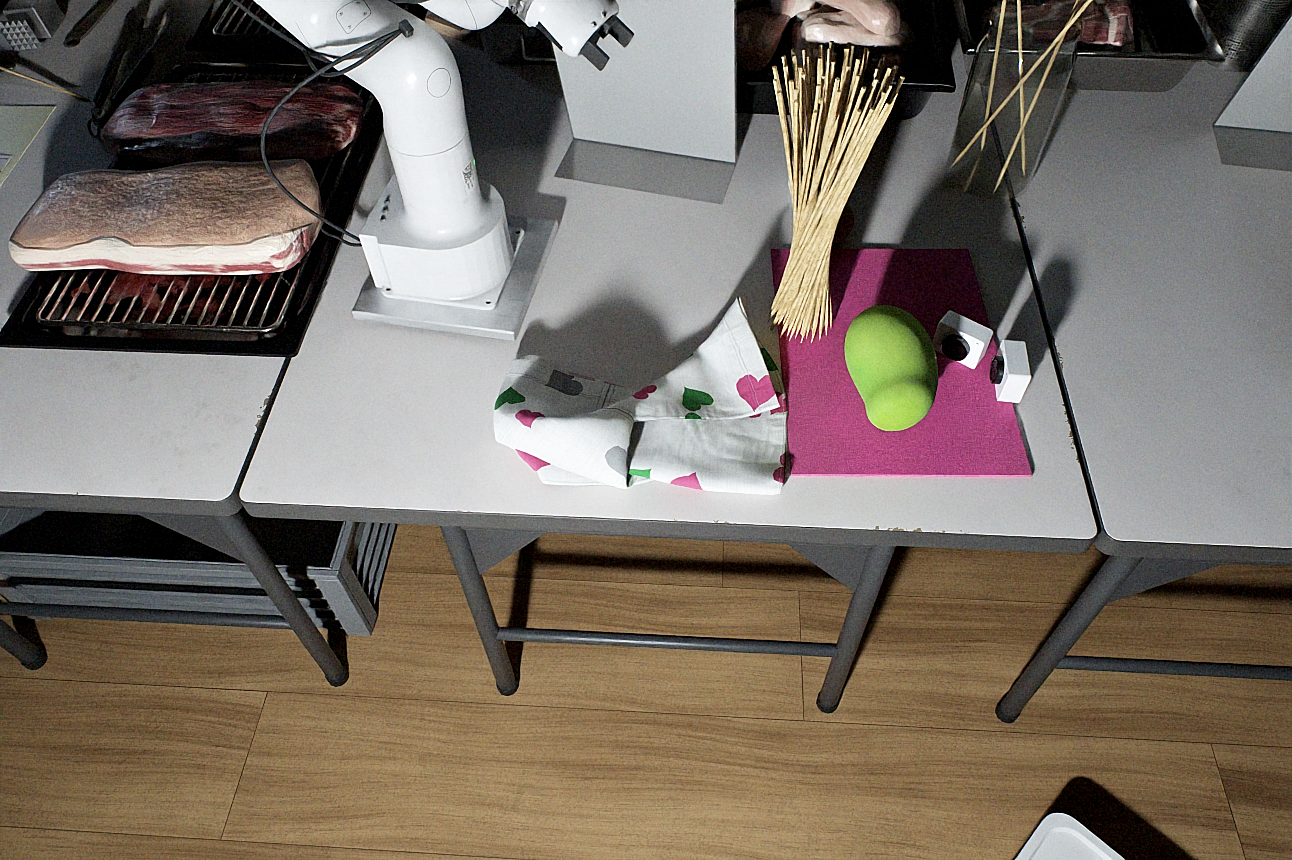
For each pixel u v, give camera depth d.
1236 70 1.280
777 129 1.222
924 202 1.129
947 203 1.127
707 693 1.529
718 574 1.661
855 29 1.257
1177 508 0.862
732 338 0.958
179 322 1.026
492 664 1.443
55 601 1.574
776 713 1.507
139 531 1.703
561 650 1.579
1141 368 0.965
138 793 1.449
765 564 1.671
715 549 1.692
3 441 0.934
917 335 0.889
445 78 0.849
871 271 1.054
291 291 1.024
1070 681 1.530
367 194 1.157
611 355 0.989
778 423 0.924
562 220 1.121
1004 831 1.392
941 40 1.225
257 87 1.194
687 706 1.517
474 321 1.003
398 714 1.517
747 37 1.296
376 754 1.479
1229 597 1.616
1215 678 1.529
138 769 1.471
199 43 1.337
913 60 1.303
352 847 1.396
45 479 0.905
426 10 1.384
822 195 0.840
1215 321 1.002
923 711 1.505
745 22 1.325
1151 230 1.091
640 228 1.110
